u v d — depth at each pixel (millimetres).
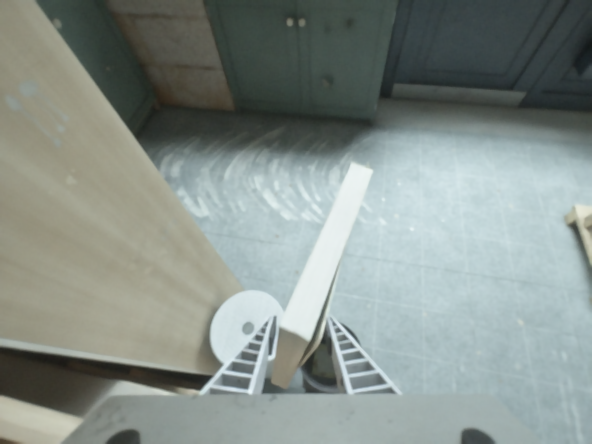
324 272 176
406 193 1687
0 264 315
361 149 1886
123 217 483
